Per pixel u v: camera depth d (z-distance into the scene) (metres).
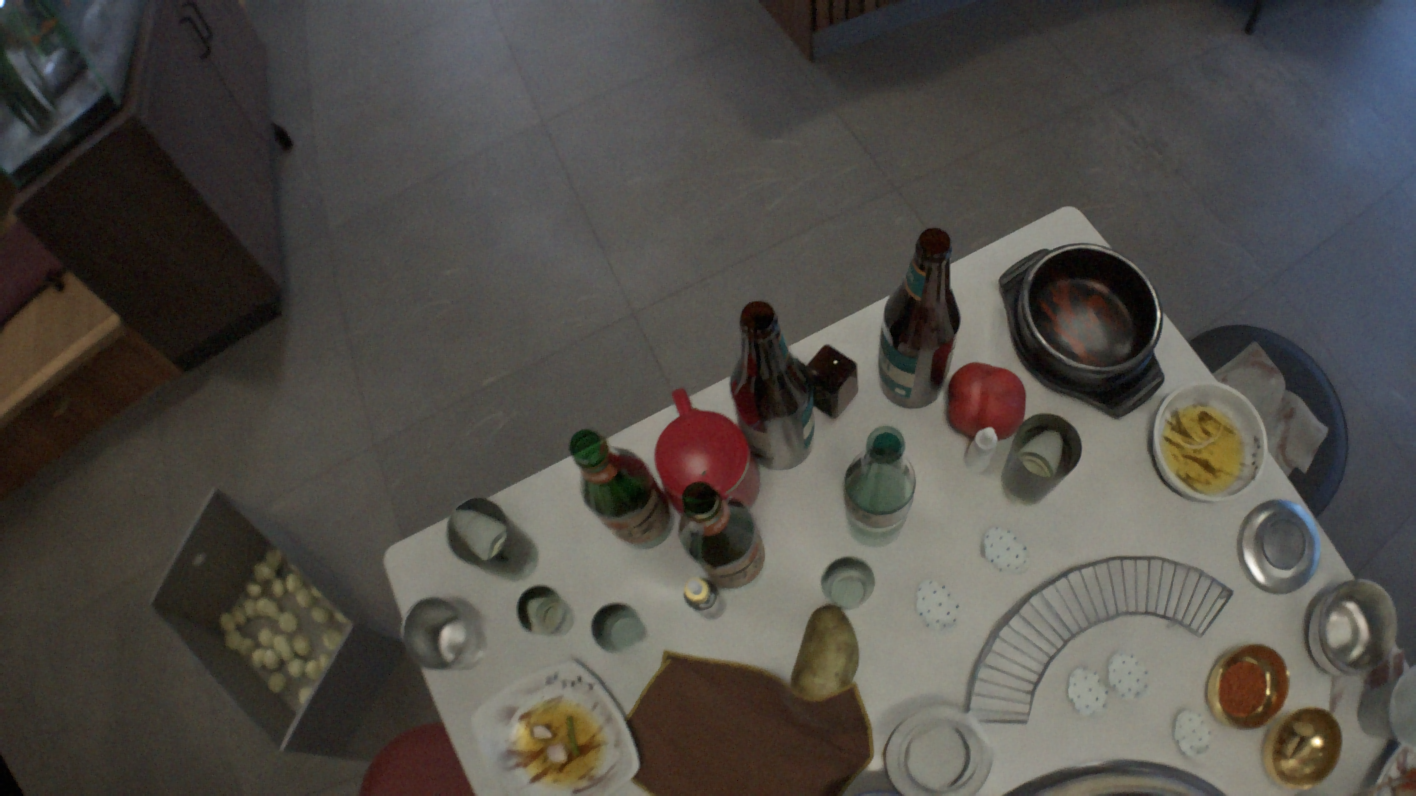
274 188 1.984
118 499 1.507
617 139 2.009
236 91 1.792
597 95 2.089
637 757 0.653
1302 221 1.870
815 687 0.675
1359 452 1.561
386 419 1.639
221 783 1.194
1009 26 2.201
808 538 0.794
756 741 0.690
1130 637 0.733
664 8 2.259
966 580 0.770
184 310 1.555
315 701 1.145
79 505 1.488
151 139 1.204
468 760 0.673
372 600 1.438
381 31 2.294
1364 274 1.791
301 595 1.397
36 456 1.477
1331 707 0.673
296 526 1.508
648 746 0.689
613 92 2.093
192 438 1.602
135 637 1.335
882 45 2.159
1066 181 1.925
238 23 1.946
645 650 0.738
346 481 1.565
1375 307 1.743
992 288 0.930
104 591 1.381
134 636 1.335
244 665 1.309
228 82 1.742
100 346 1.420
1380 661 0.643
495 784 0.663
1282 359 1.176
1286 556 0.747
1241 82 2.112
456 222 1.896
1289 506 0.777
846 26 2.091
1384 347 1.688
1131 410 0.826
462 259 1.842
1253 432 0.811
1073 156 1.964
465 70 2.168
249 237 1.601
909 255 1.825
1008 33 2.186
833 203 1.897
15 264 1.477
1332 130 2.031
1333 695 0.679
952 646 0.738
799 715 0.693
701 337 1.732
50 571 1.384
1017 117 2.027
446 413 1.647
